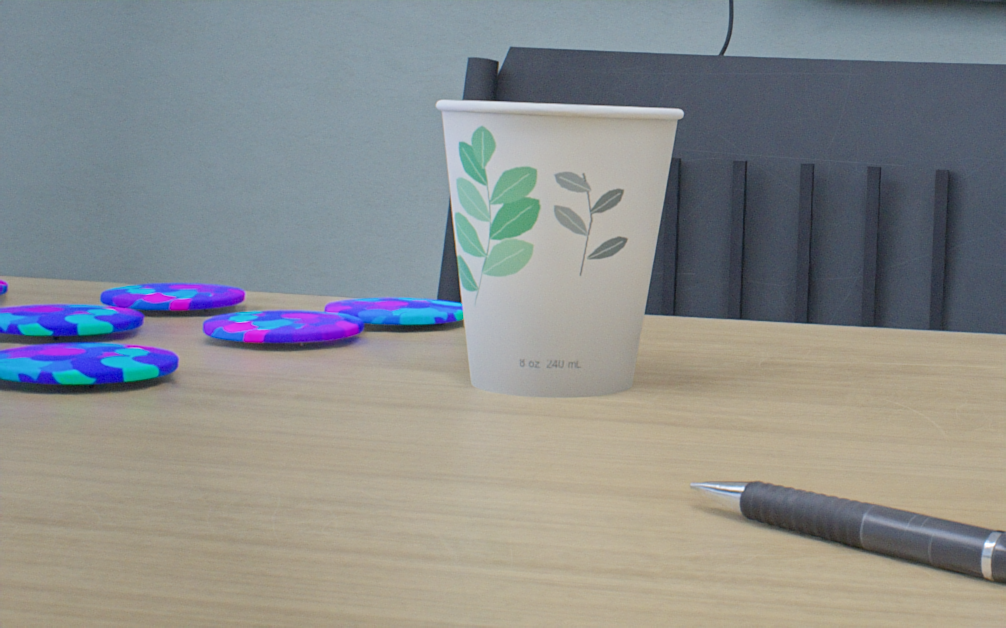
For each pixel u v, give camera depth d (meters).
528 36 2.311
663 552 0.322
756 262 1.046
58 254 2.411
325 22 2.349
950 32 2.235
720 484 0.354
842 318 1.035
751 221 1.048
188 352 0.541
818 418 0.473
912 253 1.026
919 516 0.322
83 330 0.547
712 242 1.049
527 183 0.478
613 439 0.431
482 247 0.487
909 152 1.030
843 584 0.305
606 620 0.277
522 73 1.040
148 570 0.292
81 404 0.443
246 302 0.679
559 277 0.483
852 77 1.042
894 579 0.309
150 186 2.390
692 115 1.053
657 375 0.538
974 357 0.609
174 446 0.396
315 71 2.353
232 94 2.370
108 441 0.398
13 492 0.343
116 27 2.391
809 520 0.334
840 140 1.042
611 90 1.050
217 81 2.372
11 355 0.470
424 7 2.329
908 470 0.407
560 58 1.044
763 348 0.611
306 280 2.361
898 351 0.617
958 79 1.022
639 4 2.289
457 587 0.292
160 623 0.263
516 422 0.448
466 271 0.495
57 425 0.414
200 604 0.274
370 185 2.346
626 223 0.491
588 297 0.487
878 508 0.327
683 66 1.054
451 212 1.012
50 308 0.569
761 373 0.552
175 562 0.298
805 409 0.487
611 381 0.499
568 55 1.045
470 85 1.020
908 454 0.427
